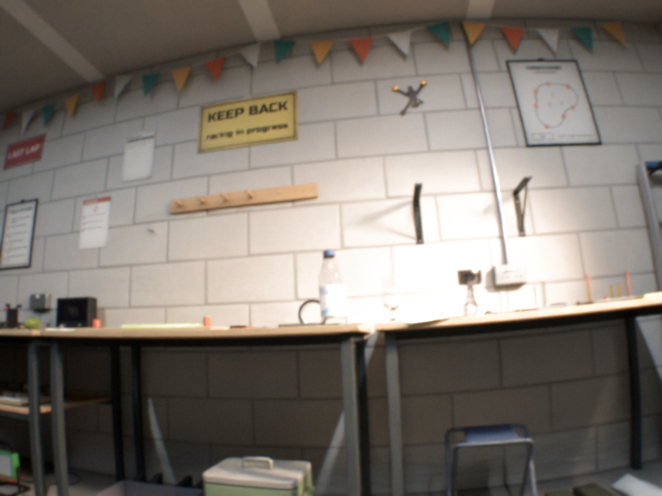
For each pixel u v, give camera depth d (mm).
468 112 1926
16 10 1620
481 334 1719
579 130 1815
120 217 2111
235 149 2077
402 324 1198
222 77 2188
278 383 1813
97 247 2096
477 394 1671
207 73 2212
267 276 1917
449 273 1793
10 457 1427
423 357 1740
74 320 1903
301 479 1266
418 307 1786
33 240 2195
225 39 2143
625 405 1545
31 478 1620
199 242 2005
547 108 1861
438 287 1788
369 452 1642
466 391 1683
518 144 1857
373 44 2084
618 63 1855
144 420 1871
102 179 2186
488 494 1502
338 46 2113
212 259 1978
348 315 1826
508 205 1808
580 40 1914
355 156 1966
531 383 1642
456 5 1926
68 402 1587
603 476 1442
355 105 2023
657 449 1473
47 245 2167
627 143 1770
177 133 2157
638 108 1791
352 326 1170
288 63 2138
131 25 1922
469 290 1416
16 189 2303
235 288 1929
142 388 1903
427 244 1834
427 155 1913
